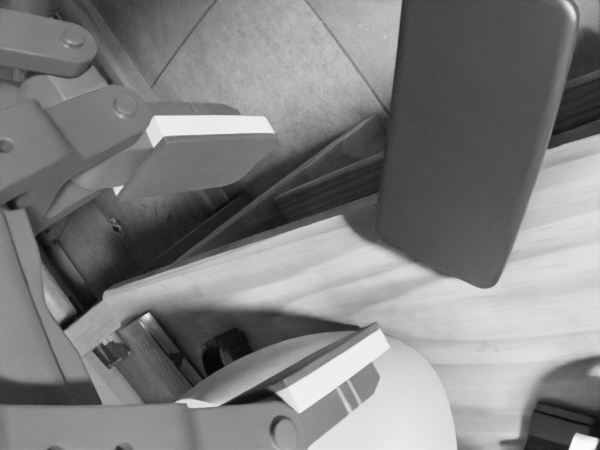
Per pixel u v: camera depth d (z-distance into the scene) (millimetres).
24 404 55
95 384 2863
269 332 408
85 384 63
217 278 412
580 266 206
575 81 366
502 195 197
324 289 334
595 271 202
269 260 354
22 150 64
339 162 799
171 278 466
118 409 57
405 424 229
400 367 265
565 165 187
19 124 65
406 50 188
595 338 219
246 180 1219
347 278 314
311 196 645
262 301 389
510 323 251
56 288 1133
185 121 100
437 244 233
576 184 188
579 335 225
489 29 161
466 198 209
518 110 172
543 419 263
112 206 1758
